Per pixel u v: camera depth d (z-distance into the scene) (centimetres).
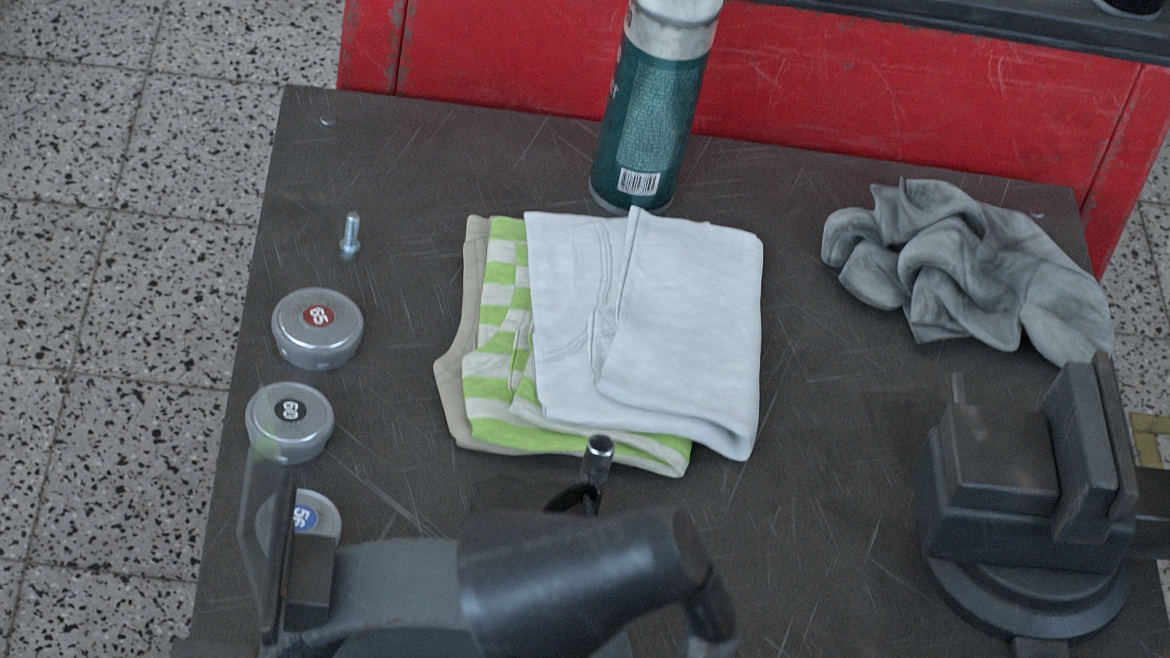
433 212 155.2
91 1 301.2
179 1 304.4
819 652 132.6
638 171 154.8
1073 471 129.9
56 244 265.3
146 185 275.8
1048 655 133.4
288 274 148.2
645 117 151.1
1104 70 166.3
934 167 174.2
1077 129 170.9
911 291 155.6
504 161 160.5
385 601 100.0
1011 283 155.5
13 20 295.4
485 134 162.4
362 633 99.7
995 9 161.1
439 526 134.6
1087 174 174.6
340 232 152.0
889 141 172.2
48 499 236.7
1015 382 153.1
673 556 72.7
